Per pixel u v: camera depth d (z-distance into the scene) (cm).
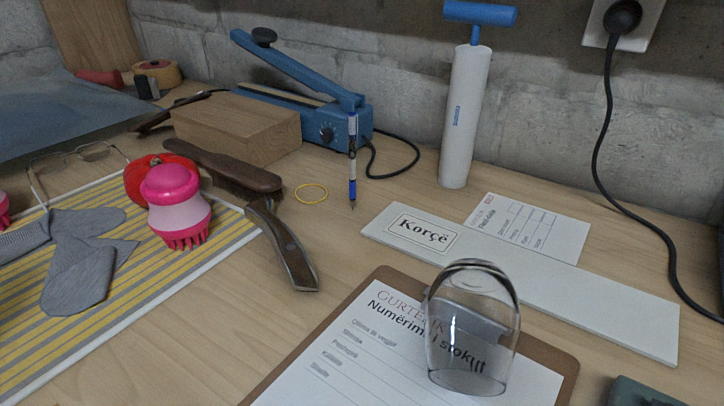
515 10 47.9
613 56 52.7
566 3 52.7
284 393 35.1
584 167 61.4
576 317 41.8
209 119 68.4
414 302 43.6
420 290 45.2
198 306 43.6
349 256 50.3
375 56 72.7
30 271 47.4
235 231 53.8
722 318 41.7
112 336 40.4
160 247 51.0
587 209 58.8
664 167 55.4
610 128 56.8
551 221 56.3
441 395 35.0
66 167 68.4
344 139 70.0
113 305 43.2
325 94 83.7
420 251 50.2
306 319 42.2
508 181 65.2
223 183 61.6
